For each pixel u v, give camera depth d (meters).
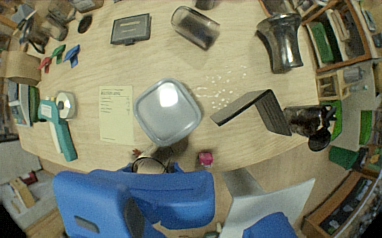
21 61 0.189
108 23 0.316
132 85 0.295
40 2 0.173
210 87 0.299
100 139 0.274
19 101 0.206
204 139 0.284
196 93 0.297
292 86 0.305
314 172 1.065
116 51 0.305
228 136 0.285
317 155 1.101
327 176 1.043
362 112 0.625
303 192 0.246
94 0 0.280
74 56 0.294
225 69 0.305
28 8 0.534
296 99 0.301
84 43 0.307
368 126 0.595
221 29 0.319
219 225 0.887
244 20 0.325
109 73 0.297
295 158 1.101
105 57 0.302
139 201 0.096
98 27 0.314
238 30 0.320
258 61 0.311
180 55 0.307
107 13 0.321
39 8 0.184
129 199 0.055
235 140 0.284
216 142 0.283
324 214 0.670
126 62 0.302
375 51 0.403
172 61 0.305
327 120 0.168
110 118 0.282
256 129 0.289
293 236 0.120
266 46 0.317
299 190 0.248
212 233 0.898
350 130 0.750
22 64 0.194
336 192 0.870
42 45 0.284
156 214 0.096
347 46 0.815
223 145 0.282
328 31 1.135
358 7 0.460
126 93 0.291
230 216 0.239
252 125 0.290
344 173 1.028
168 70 0.302
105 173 0.142
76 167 0.255
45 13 0.212
